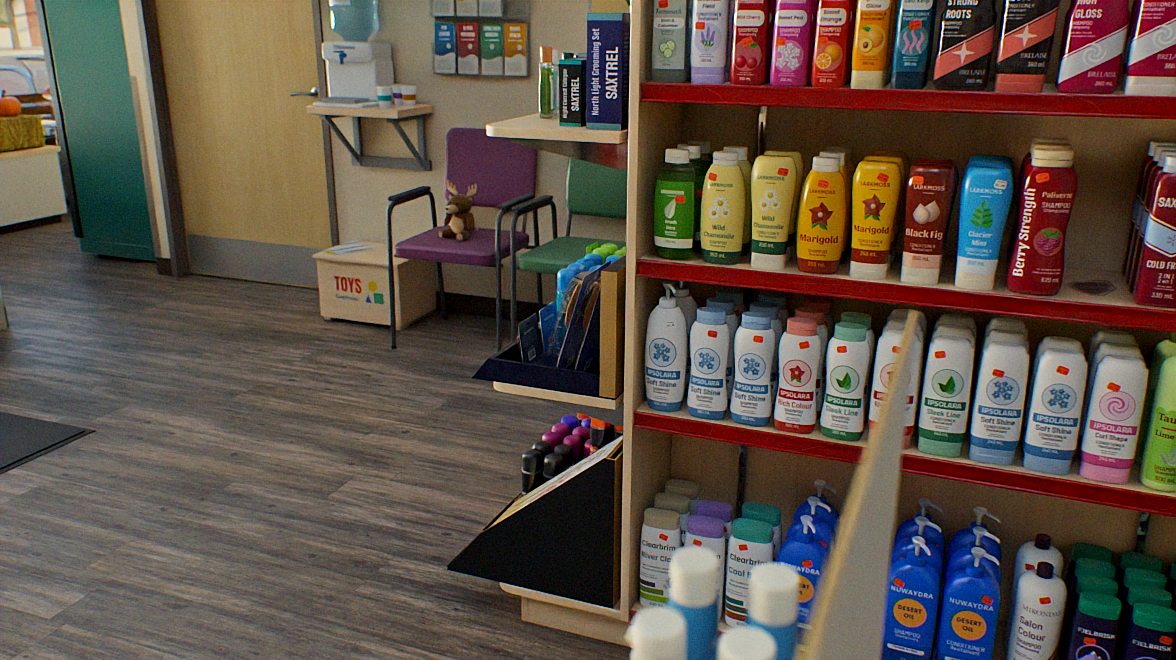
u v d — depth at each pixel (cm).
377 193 473.4
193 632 232.3
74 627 234.4
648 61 186.7
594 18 186.2
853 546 35.5
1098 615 183.0
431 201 442.5
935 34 188.7
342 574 255.7
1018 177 182.3
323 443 332.5
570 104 196.3
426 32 439.2
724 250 189.0
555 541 221.4
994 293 171.9
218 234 526.7
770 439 195.1
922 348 188.5
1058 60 166.7
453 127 447.7
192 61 500.3
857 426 189.3
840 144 200.9
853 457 189.6
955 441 183.1
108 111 538.6
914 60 166.8
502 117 437.1
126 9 497.9
